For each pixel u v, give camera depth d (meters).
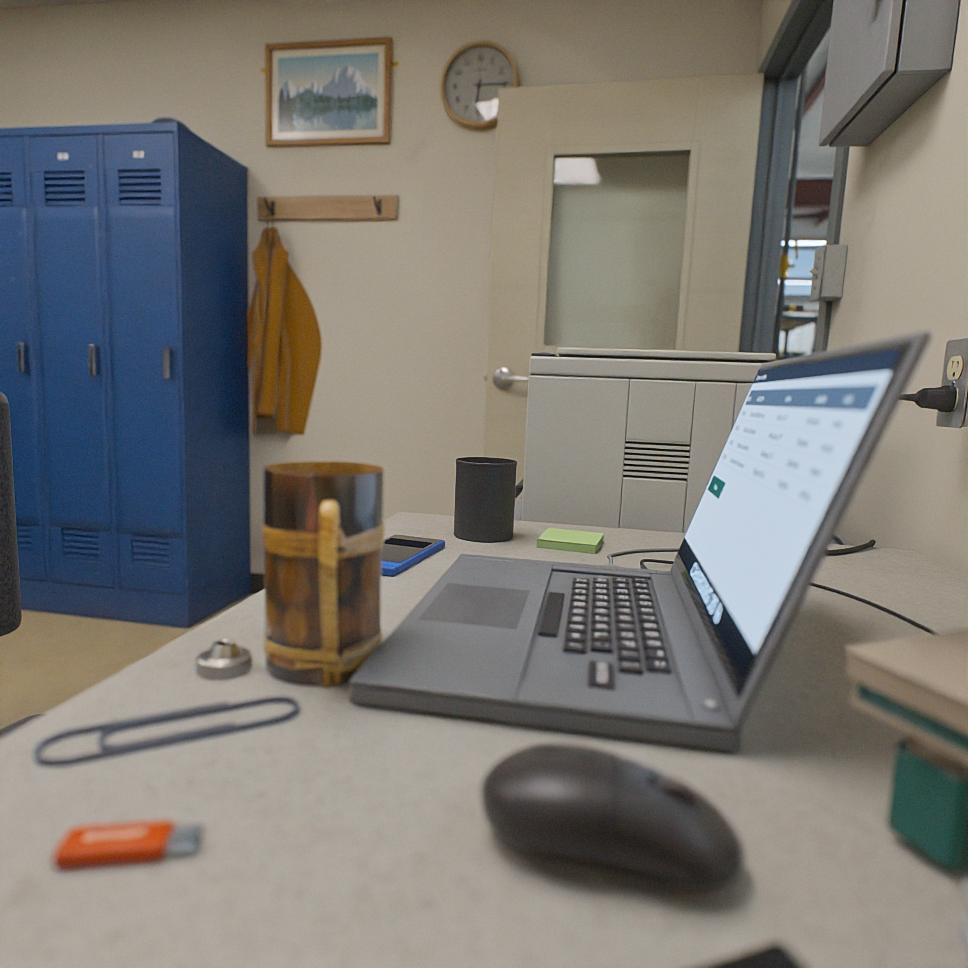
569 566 0.683
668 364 1.008
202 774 0.326
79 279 2.389
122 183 2.420
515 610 0.536
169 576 2.481
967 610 0.647
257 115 2.660
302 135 2.627
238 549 2.815
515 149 2.341
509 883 0.262
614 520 1.053
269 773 0.329
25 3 2.754
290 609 0.421
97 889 0.250
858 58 1.068
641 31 2.366
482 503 0.847
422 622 0.501
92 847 0.261
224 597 2.731
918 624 0.589
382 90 2.548
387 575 0.683
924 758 0.283
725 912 0.251
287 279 2.699
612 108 2.256
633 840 0.254
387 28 2.524
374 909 0.246
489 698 0.383
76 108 2.797
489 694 0.386
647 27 2.361
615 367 1.022
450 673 0.412
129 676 0.430
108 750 0.337
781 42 1.964
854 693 0.303
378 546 0.443
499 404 2.471
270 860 0.269
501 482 0.848
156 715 0.374
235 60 2.647
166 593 2.502
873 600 0.668
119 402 2.424
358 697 0.399
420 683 0.397
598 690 0.397
